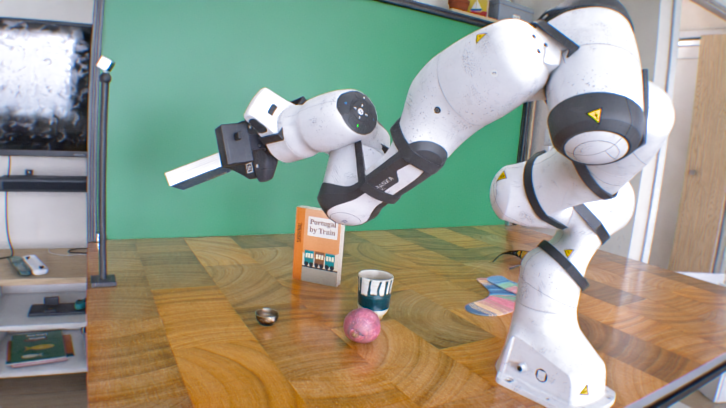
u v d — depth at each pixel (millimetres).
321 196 755
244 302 1110
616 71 482
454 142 624
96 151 1417
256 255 1498
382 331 1020
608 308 1258
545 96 572
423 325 1069
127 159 1495
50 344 1899
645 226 2312
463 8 2556
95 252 1359
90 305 991
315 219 1269
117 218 1509
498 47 514
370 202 724
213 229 1676
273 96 783
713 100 2971
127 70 1447
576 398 746
